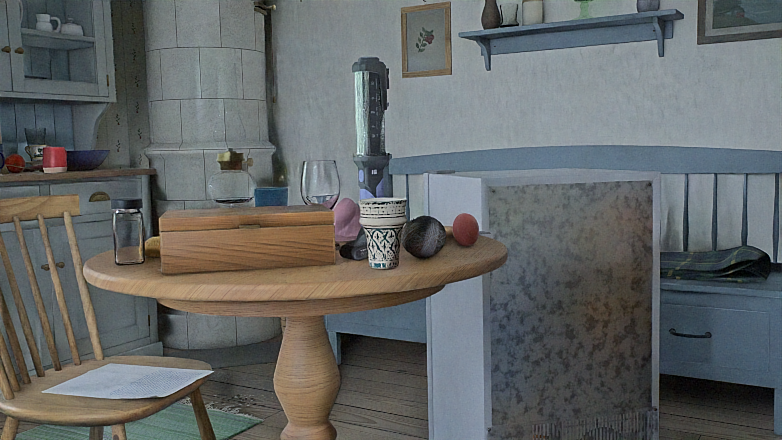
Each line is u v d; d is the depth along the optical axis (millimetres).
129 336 3343
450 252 1390
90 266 1326
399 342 3657
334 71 3865
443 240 1314
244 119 3645
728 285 2460
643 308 1934
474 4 3442
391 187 3720
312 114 3960
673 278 2590
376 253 1215
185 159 3565
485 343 1829
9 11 2998
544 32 3250
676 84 3036
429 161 3570
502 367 1846
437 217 2115
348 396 2882
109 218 3236
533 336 1860
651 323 1944
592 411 1921
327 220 1265
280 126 4075
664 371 2578
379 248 1212
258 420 2640
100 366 1773
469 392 1934
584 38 3188
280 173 4106
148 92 3688
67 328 1787
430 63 3574
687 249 3035
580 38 3197
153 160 3670
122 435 1490
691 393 2833
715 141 2983
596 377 1915
